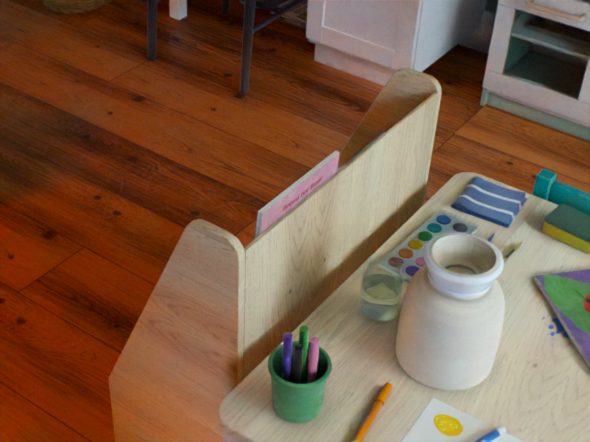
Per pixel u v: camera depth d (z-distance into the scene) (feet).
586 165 9.076
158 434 5.546
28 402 6.393
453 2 9.797
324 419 4.305
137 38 10.716
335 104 9.760
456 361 4.350
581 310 4.935
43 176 8.489
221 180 8.577
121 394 5.568
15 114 9.299
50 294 7.257
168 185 8.474
